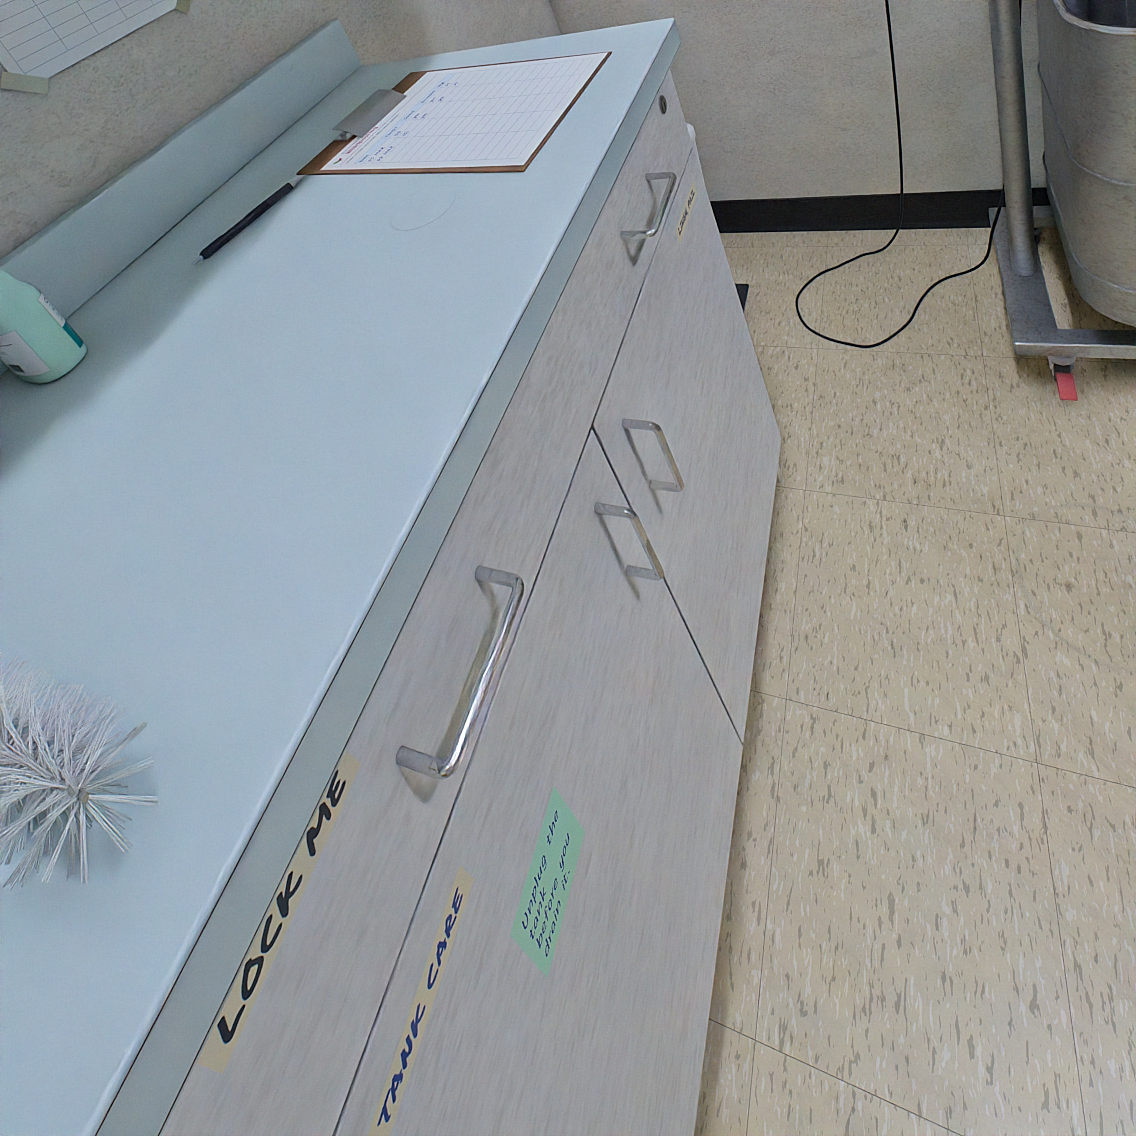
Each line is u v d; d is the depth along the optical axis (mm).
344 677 341
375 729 386
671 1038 647
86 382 600
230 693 341
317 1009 337
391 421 458
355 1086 351
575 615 579
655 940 640
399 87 962
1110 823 819
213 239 753
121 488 480
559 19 1731
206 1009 269
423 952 399
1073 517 1091
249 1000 308
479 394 458
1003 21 1115
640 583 690
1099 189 1036
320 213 730
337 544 393
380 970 371
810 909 833
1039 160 1522
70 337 623
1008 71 1152
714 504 900
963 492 1169
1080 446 1174
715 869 779
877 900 823
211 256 723
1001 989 745
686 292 891
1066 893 785
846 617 1071
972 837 842
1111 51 922
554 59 878
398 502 404
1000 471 1179
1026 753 889
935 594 1061
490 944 448
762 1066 750
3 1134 238
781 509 1236
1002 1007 735
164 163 807
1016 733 907
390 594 373
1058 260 1498
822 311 1575
